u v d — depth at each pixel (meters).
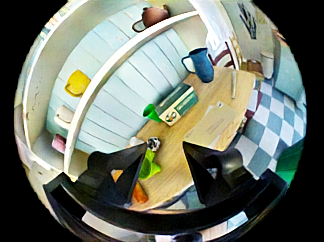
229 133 0.232
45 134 0.159
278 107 0.337
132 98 0.449
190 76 0.539
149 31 0.158
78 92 0.177
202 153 0.057
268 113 0.488
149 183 0.314
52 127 0.216
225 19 0.390
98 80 0.165
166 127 0.440
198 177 0.059
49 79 0.109
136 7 0.172
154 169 0.271
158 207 0.361
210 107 0.333
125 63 0.344
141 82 0.432
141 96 0.470
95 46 0.222
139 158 0.085
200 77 0.389
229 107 0.269
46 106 0.152
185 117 0.397
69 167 0.220
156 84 0.480
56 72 0.138
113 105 0.411
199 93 0.415
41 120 0.122
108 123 0.436
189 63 0.514
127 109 0.462
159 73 0.455
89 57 0.235
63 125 0.172
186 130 0.358
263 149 0.413
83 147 0.394
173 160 0.319
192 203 0.630
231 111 0.257
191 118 0.373
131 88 0.421
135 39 0.157
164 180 0.287
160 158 0.361
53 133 0.227
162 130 0.447
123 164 0.051
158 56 0.401
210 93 0.368
